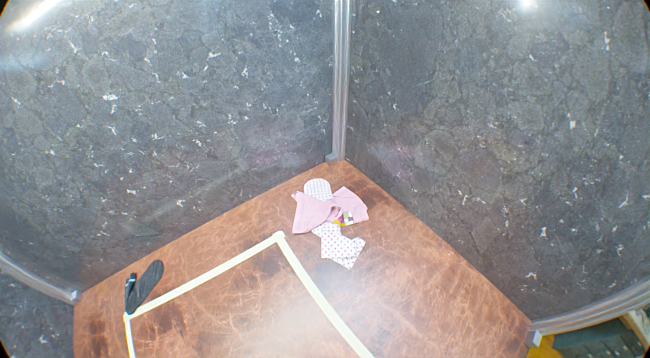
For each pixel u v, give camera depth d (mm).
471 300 318
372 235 495
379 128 506
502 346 202
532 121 170
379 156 563
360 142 612
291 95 464
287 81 430
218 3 213
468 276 369
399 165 506
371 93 464
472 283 351
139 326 236
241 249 462
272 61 370
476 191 322
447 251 435
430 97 328
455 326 281
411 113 390
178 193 399
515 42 136
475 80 230
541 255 199
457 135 314
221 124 387
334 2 335
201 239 475
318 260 445
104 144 202
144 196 327
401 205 570
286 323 325
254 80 374
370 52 390
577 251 121
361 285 392
